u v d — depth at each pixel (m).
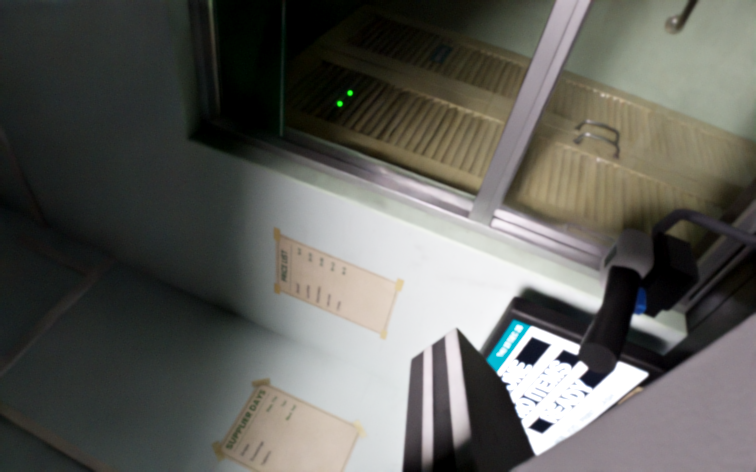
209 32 0.818
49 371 1.135
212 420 1.128
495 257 0.836
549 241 0.854
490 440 0.073
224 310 1.340
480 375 0.094
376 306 1.059
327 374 1.260
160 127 0.929
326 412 1.188
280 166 0.908
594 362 0.397
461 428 0.070
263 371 1.236
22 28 0.883
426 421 0.079
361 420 1.190
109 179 1.123
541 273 0.827
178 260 1.257
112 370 1.167
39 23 0.857
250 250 1.097
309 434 1.144
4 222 1.415
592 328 0.406
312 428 1.155
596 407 0.769
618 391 0.721
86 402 1.102
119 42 0.817
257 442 1.111
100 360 1.179
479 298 0.917
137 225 1.217
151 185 1.073
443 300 0.961
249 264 1.139
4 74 1.004
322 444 1.133
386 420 1.200
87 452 1.028
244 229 1.052
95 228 1.319
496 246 0.855
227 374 1.214
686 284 0.438
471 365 0.094
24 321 1.211
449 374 0.088
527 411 0.851
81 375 1.144
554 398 0.795
